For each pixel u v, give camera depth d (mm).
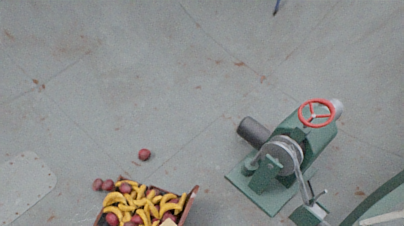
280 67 1642
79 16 1798
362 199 1351
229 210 1357
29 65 1697
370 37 1632
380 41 1618
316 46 1660
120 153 1487
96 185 1358
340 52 1631
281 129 1058
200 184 1409
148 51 1728
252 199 1343
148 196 1242
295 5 1743
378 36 1627
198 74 1654
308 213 1154
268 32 1719
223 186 1401
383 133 1461
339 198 1357
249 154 1423
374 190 1364
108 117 1571
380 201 1124
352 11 1686
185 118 1548
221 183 1407
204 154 1466
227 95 1593
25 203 1408
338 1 1711
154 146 1494
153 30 1774
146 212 1246
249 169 1295
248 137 1325
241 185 1367
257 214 1345
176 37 1753
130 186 1311
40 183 1443
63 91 1646
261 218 1337
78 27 1780
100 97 1623
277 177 1343
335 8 1705
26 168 1477
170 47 1732
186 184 1412
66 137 1537
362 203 1312
